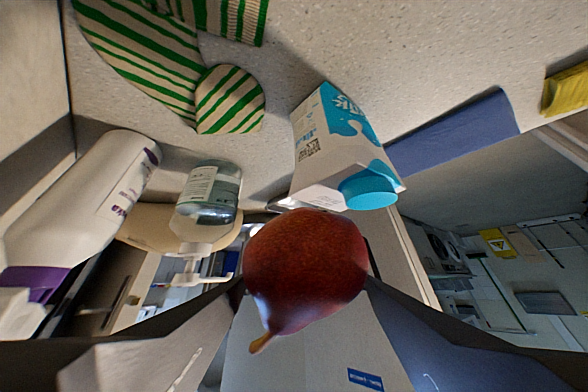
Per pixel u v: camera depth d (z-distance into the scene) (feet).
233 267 14.448
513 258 10.075
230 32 0.460
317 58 0.525
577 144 2.964
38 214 0.479
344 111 0.479
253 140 0.809
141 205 1.260
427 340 0.199
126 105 0.640
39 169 0.681
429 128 0.752
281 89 0.604
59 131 0.670
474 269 10.994
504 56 0.534
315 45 0.497
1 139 0.470
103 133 0.749
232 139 0.800
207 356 0.239
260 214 1.570
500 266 10.330
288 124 0.735
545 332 8.526
